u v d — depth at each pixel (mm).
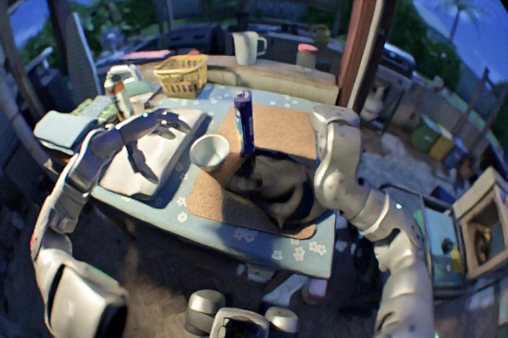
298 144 527
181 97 671
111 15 3748
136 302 1023
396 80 1289
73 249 1173
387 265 205
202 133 559
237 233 392
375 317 937
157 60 771
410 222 187
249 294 1090
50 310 98
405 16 3279
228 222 401
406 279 136
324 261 356
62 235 209
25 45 1910
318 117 268
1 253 848
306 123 581
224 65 671
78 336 75
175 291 1086
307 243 378
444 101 1398
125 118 573
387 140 1883
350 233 1288
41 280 106
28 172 1154
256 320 383
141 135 306
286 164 456
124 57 720
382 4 289
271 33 1456
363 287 1065
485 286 583
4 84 331
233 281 1134
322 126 243
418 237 174
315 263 355
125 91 519
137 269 1147
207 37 1608
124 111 552
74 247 1190
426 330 77
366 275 842
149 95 699
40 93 749
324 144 214
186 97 667
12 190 1231
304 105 647
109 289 120
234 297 1079
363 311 802
